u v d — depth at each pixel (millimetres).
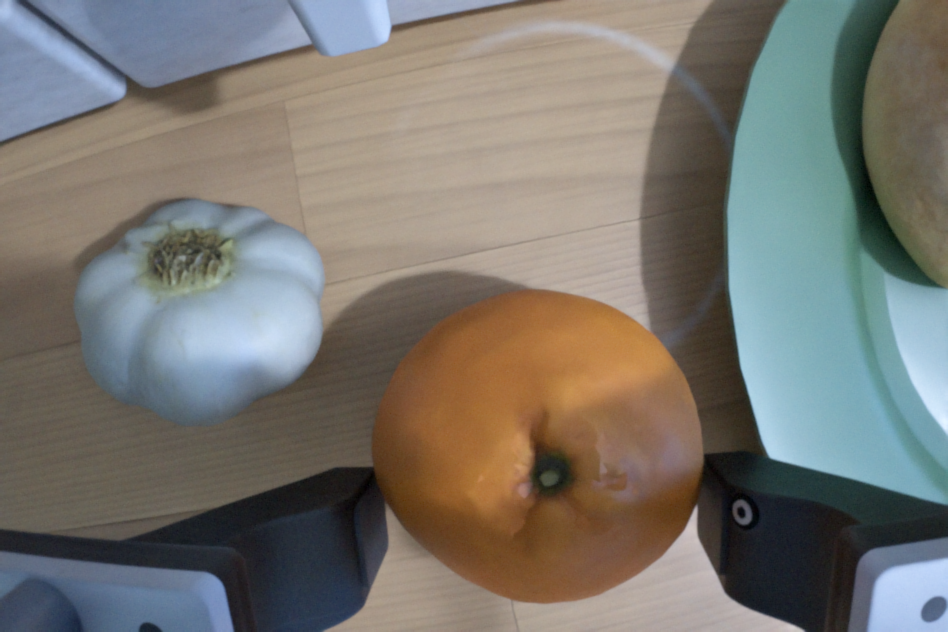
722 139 158
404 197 156
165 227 129
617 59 158
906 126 126
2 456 151
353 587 116
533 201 157
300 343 126
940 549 58
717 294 156
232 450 153
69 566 63
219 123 156
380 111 157
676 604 153
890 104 129
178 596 60
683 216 157
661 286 156
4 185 154
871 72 135
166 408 117
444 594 152
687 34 159
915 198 129
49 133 155
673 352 156
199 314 117
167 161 155
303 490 120
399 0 130
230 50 133
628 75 158
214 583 63
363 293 155
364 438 154
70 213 154
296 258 132
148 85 137
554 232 156
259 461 153
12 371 152
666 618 153
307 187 156
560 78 158
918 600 57
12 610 55
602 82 158
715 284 157
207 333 116
